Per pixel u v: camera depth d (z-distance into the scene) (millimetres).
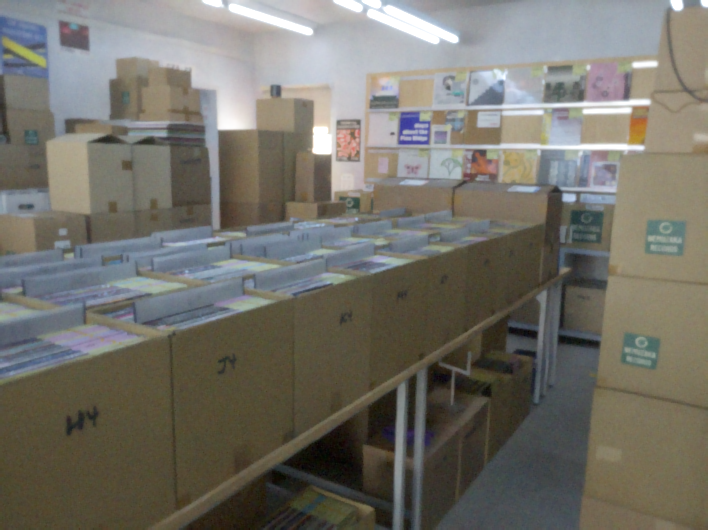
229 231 2540
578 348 4573
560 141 4962
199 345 1089
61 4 4692
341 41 5979
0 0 4288
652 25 4548
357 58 5912
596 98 4772
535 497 2529
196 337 1080
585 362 4255
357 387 1602
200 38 5917
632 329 1742
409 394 3002
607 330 1781
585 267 5055
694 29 1578
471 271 2237
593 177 4869
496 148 5283
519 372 3085
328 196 4184
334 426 1579
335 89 6094
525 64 5052
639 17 4585
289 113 4231
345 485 2592
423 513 2183
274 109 4294
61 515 889
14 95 3960
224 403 1163
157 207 3244
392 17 4160
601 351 1799
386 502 2211
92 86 4994
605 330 1784
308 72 6237
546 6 4925
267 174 3854
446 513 2391
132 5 5229
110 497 960
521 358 3323
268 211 3902
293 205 3977
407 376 1835
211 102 6232
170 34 5606
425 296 1910
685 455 1709
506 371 3148
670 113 1633
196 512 1115
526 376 3212
